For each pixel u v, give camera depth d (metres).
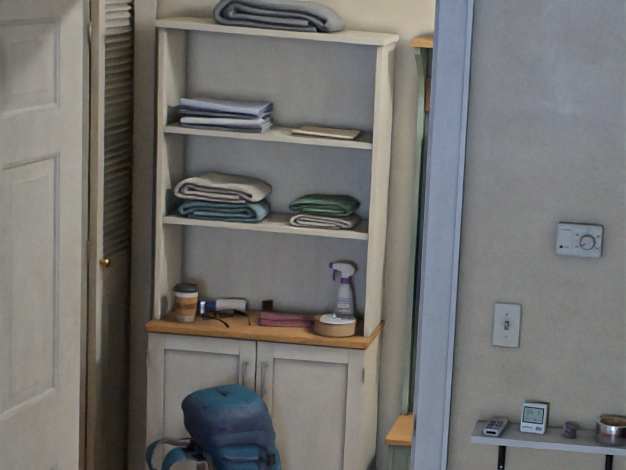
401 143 6.057
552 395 4.446
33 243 4.151
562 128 4.297
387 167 5.998
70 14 4.211
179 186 5.848
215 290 6.169
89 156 5.830
